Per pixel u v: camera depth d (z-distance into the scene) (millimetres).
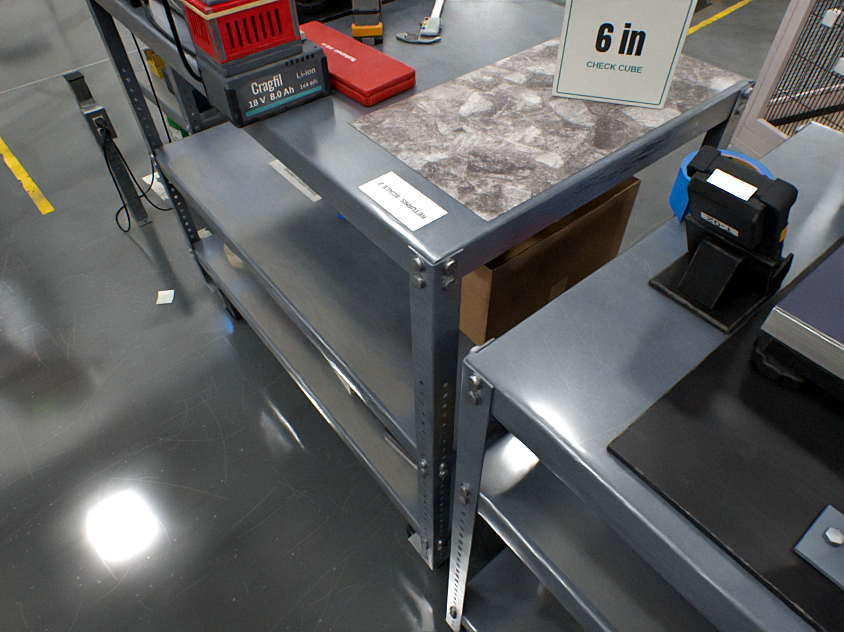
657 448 464
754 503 432
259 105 765
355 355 1080
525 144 733
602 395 508
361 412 1393
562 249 1038
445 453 917
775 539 414
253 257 1266
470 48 924
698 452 461
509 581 1129
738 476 447
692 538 423
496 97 815
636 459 458
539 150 723
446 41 943
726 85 828
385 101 814
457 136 748
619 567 631
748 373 512
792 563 403
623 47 741
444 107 798
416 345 725
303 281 1214
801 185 709
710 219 484
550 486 695
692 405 490
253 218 1358
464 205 651
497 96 817
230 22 683
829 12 1227
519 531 659
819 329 444
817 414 483
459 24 988
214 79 743
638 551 461
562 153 718
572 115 779
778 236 472
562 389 513
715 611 417
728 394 497
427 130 759
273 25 718
